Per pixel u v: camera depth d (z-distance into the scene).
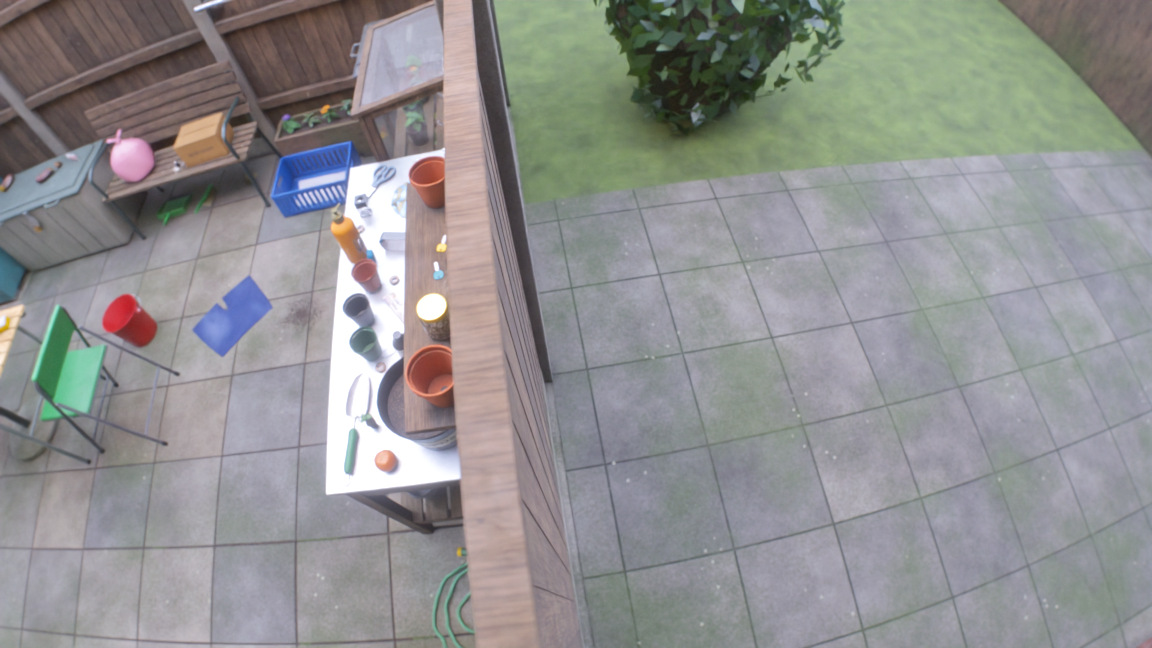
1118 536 1.799
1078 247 2.640
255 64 2.880
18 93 2.480
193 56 2.714
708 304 2.611
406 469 1.420
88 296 2.968
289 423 2.433
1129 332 2.316
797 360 2.426
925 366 2.351
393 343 1.409
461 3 0.838
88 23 2.315
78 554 2.113
